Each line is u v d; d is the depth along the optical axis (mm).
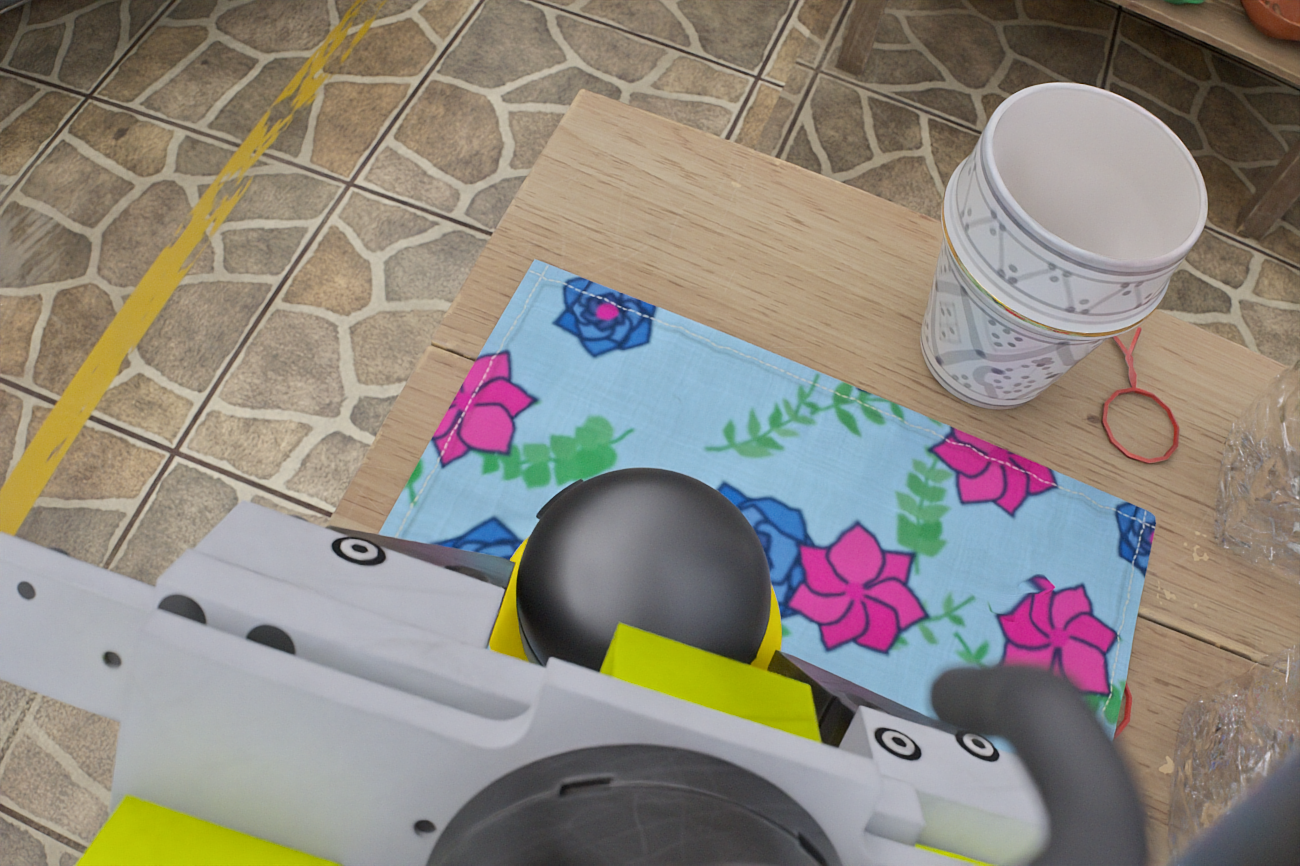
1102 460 424
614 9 1644
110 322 1296
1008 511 407
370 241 1403
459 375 392
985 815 163
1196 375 450
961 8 1779
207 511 1223
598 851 111
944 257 374
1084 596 397
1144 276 327
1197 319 1588
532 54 1579
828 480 399
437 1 1595
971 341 382
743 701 140
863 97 1652
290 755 128
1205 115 1780
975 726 55
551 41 1596
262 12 1536
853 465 404
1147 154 360
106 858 119
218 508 1227
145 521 1206
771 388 411
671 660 143
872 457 406
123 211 1362
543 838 115
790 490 395
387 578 155
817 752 136
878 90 1664
